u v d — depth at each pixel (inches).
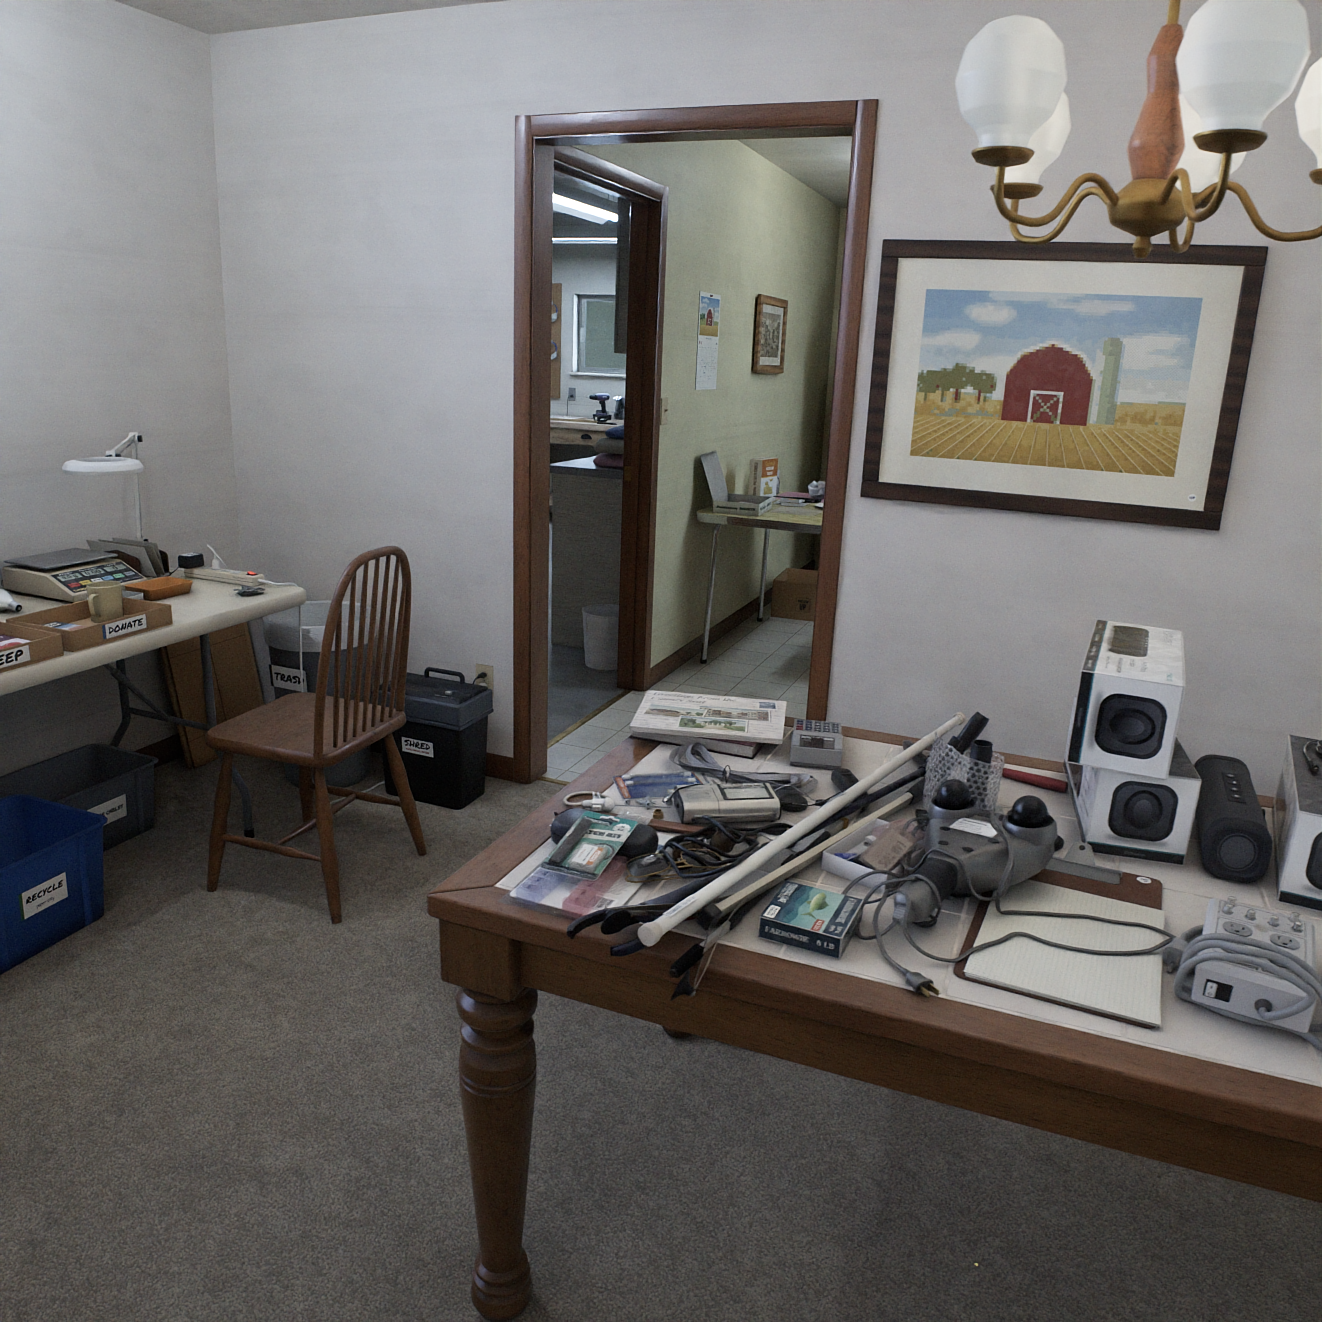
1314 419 96.04
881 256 107.09
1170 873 58.42
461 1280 64.57
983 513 109.71
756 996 47.10
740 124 108.66
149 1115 77.11
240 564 150.29
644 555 174.24
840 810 62.06
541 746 142.09
